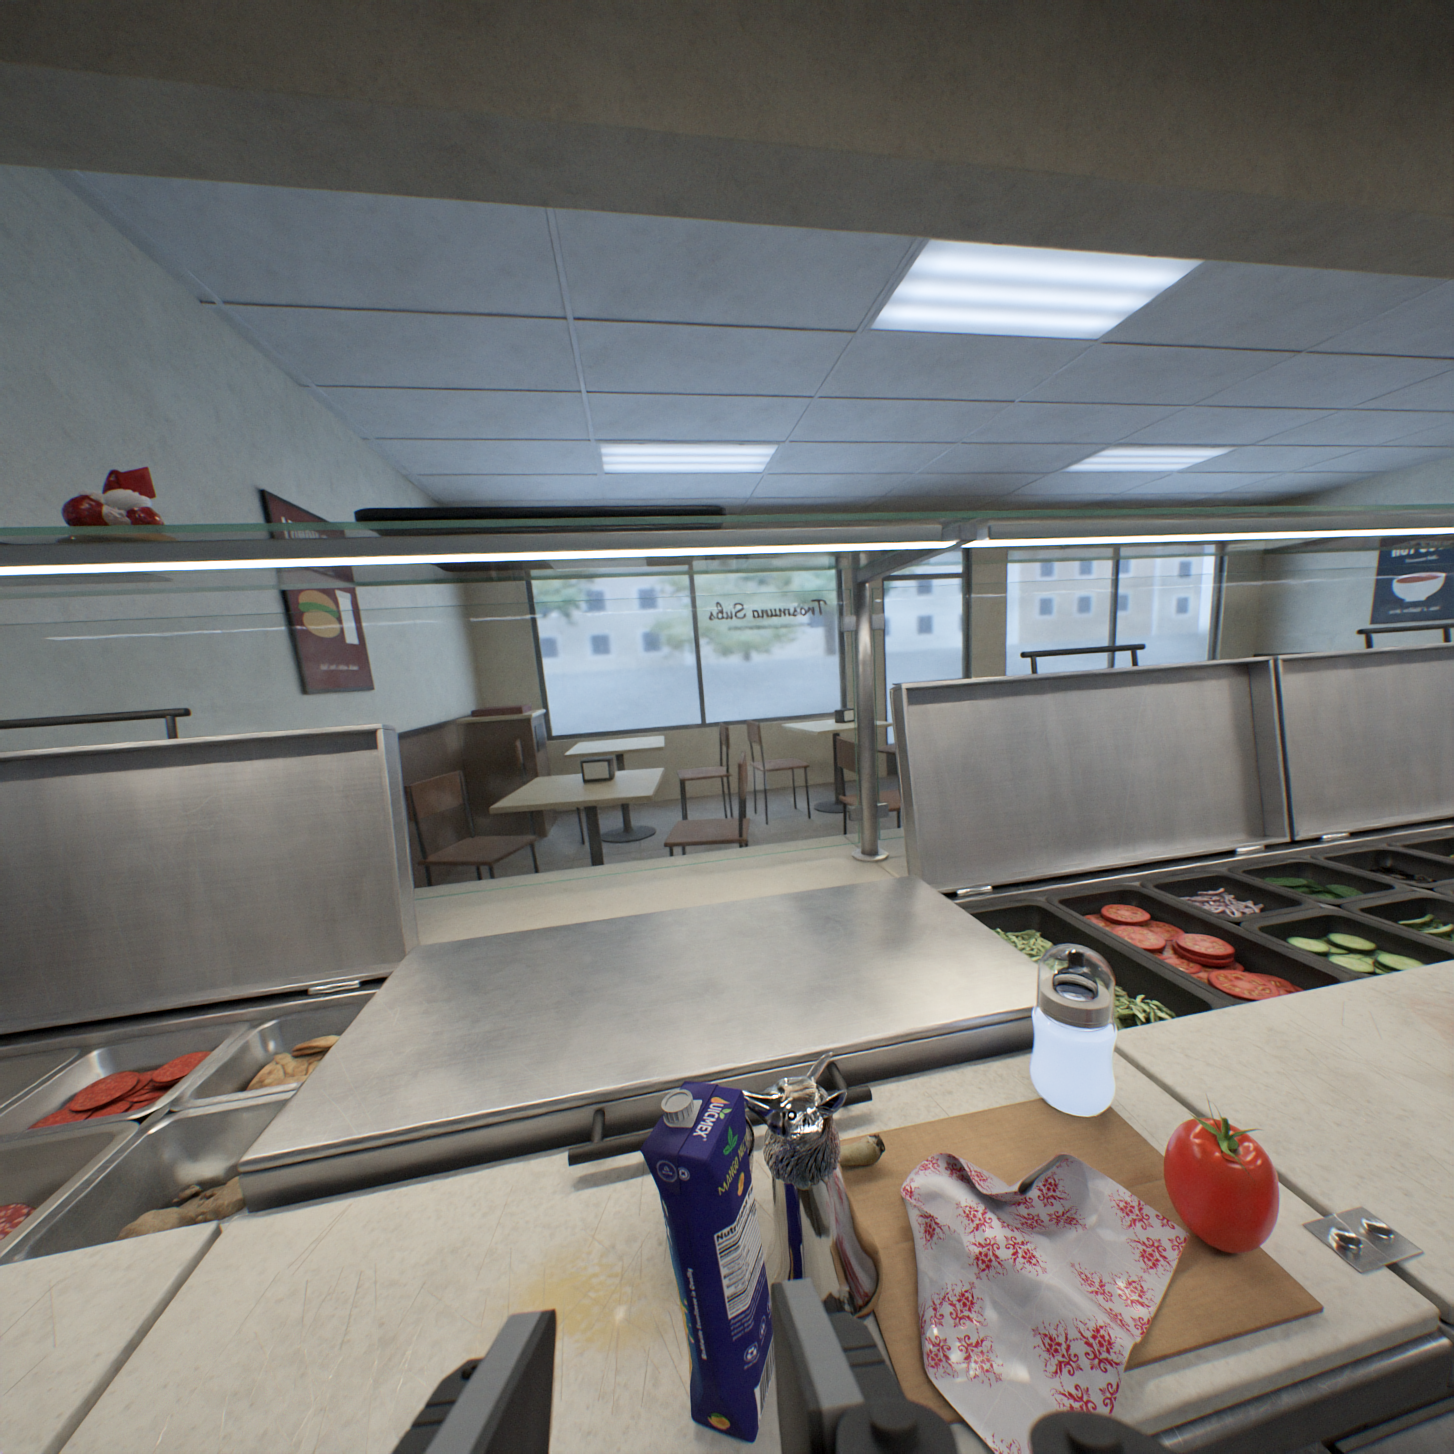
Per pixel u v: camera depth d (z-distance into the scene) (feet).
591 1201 1.330
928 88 3.290
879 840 3.823
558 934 2.470
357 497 10.177
